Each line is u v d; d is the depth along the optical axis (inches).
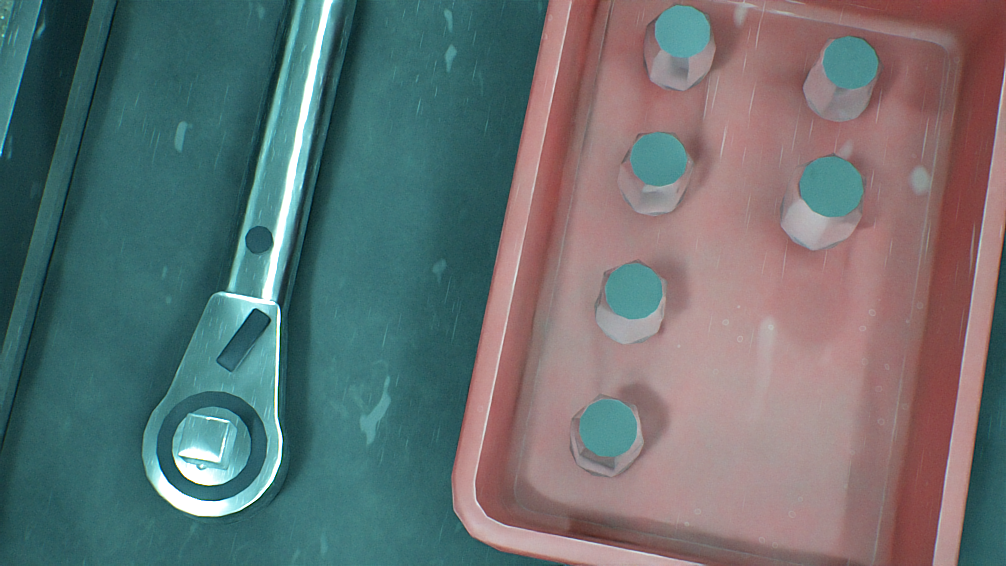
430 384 23.38
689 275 23.58
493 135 24.11
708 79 24.16
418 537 22.96
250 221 23.08
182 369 22.62
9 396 23.40
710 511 22.92
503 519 21.89
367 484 23.10
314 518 23.00
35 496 23.05
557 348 23.37
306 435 23.23
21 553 22.89
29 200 23.45
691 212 23.77
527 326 23.09
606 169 23.89
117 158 24.02
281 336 22.80
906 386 23.25
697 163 23.91
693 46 23.07
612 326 22.73
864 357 23.36
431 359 23.45
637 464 23.05
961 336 22.03
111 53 24.33
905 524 22.47
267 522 22.99
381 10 24.48
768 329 23.43
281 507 23.03
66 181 24.03
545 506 22.93
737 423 23.17
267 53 24.34
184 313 23.57
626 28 24.31
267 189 23.13
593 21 24.21
